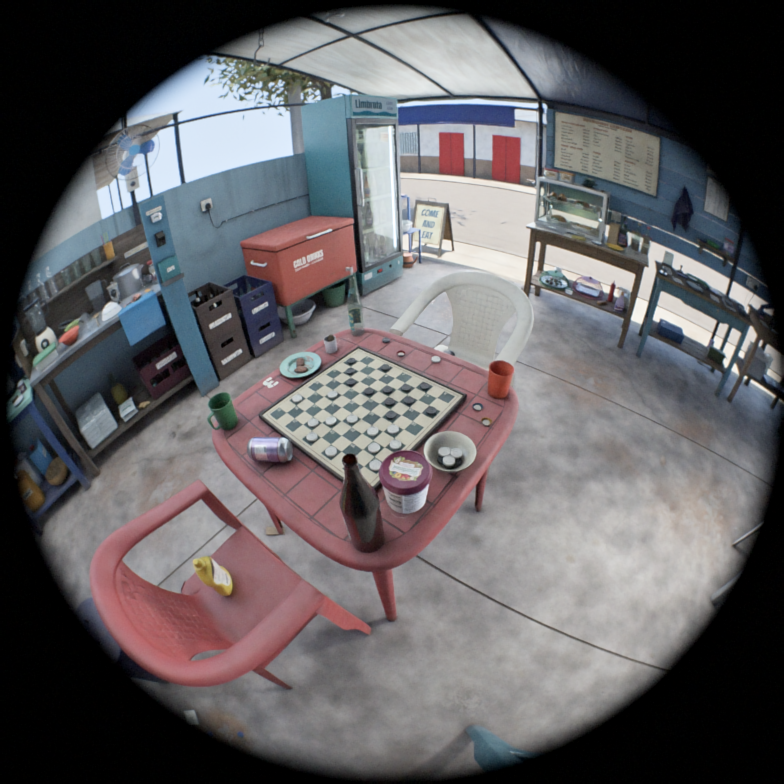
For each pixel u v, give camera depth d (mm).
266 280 2416
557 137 2187
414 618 1171
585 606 1105
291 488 843
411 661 1027
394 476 730
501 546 1391
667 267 2055
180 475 1717
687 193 1669
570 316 2911
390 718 834
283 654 1033
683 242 1984
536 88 1830
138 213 1691
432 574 1318
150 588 664
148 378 1917
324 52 1631
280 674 961
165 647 480
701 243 1768
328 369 1190
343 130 2204
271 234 2496
